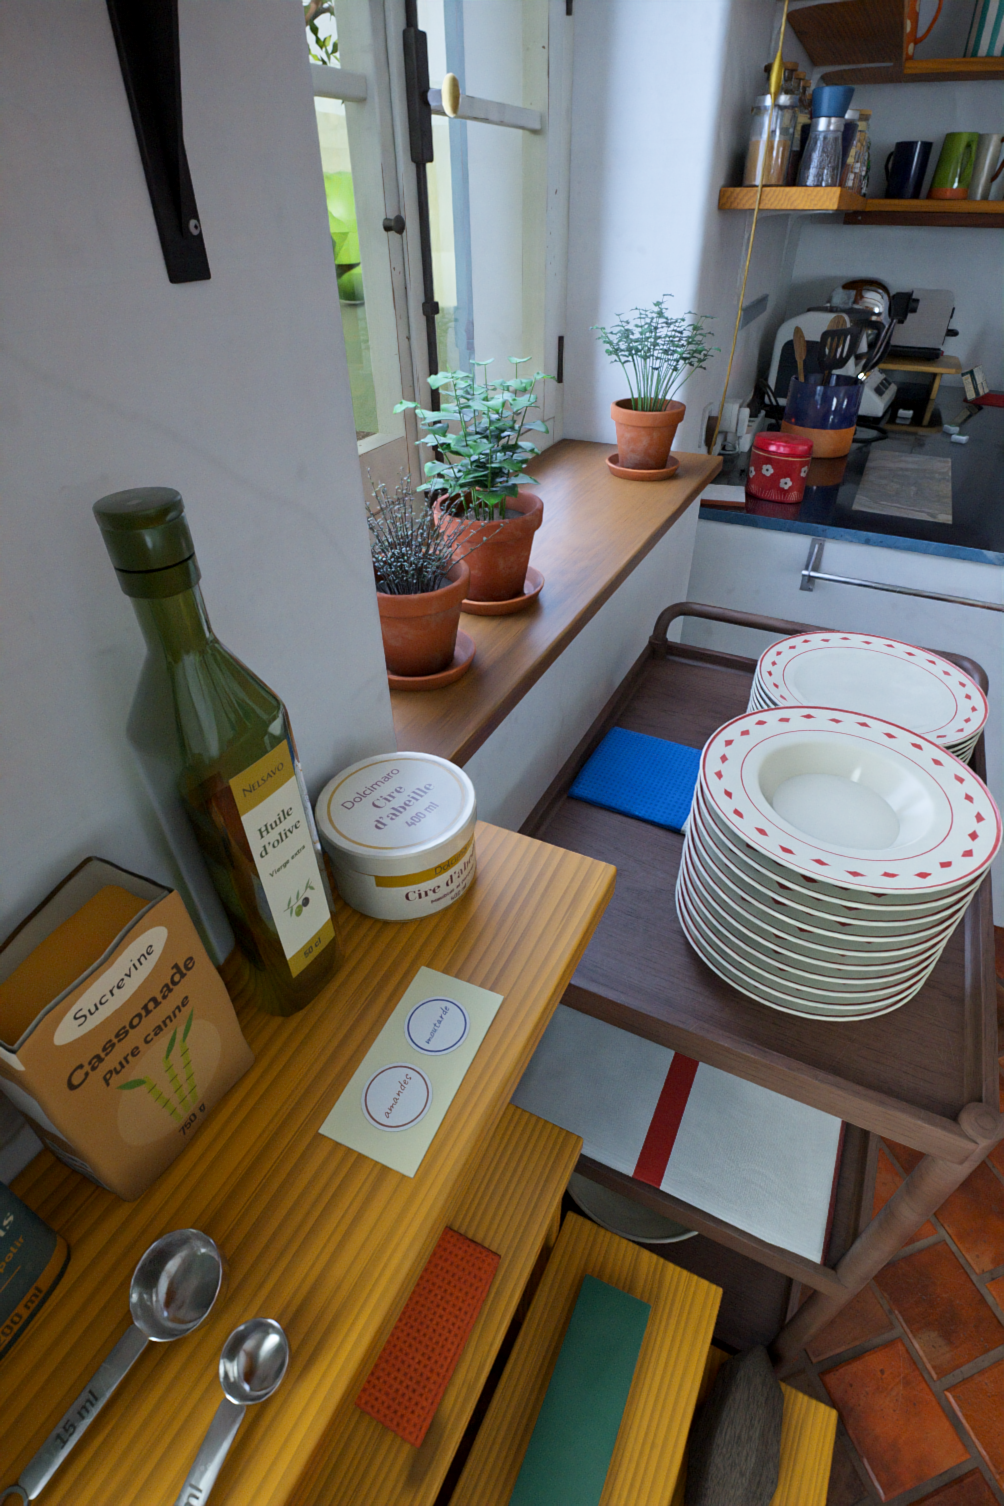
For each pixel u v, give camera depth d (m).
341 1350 0.294
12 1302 0.287
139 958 0.299
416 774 0.495
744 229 1.451
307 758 0.483
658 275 1.223
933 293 2.135
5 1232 0.278
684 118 1.085
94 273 0.273
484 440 0.796
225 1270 0.301
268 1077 0.391
